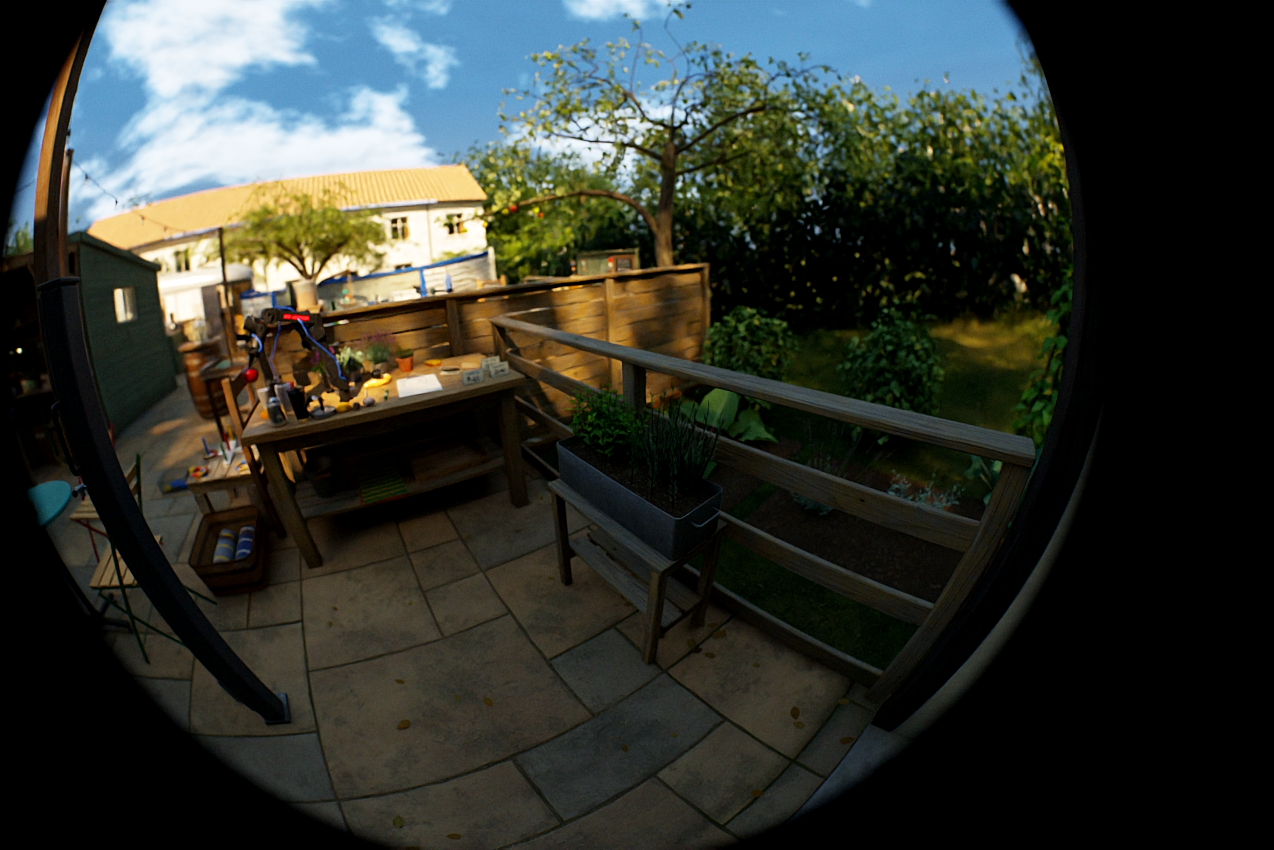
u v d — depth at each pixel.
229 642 0.838
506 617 1.270
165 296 5.912
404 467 2.078
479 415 2.440
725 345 3.194
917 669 0.411
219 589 1.070
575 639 1.142
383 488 1.809
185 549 1.303
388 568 1.534
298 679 0.795
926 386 1.677
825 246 4.843
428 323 2.428
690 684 0.860
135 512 0.466
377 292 7.342
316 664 0.896
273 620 1.054
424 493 2.224
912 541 1.164
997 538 0.349
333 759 0.500
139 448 2.352
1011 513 0.331
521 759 0.631
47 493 0.478
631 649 1.065
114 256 2.792
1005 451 0.370
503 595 1.398
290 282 3.377
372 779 0.468
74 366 0.362
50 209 0.321
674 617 0.995
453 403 1.820
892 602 0.594
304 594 1.264
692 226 5.991
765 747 0.525
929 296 3.439
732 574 1.407
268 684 0.717
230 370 2.583
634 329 3.358
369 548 1.670
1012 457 0.351
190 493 1.866
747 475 2.165
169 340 5.308
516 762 0.621
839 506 0.788
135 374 3.185
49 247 0.336
